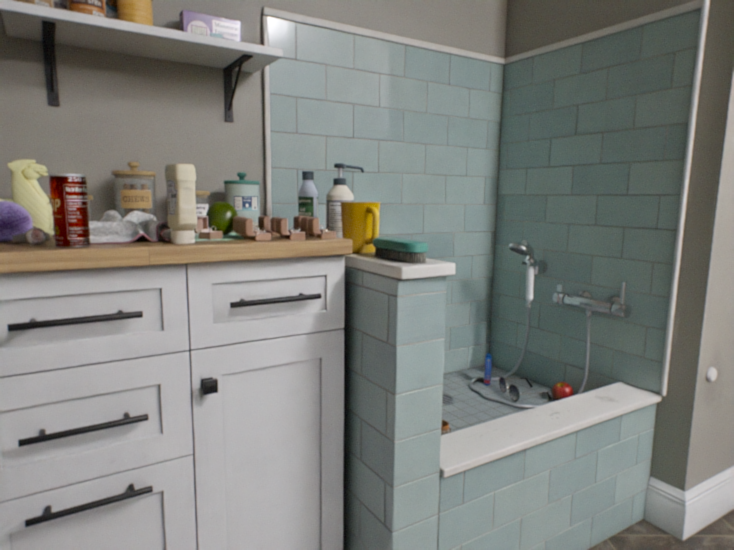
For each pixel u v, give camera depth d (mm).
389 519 1066
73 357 865
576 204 1737
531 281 1840
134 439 941
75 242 852
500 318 2072
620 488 1512
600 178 1655
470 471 1161
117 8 1177
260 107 1499
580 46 1685
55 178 830
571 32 1721
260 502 1099
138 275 901
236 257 964
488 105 1951
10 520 850
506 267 2024
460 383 1918
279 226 1058
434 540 1129
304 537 1171
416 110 1779
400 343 1004
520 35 1901
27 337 833
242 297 1015
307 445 1141
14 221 930
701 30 1374
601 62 1626
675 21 1434
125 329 909
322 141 1607
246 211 1369
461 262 1987
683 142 1436
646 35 1503
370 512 1133
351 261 1127
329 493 1181
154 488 967
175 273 934
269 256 998
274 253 1003
